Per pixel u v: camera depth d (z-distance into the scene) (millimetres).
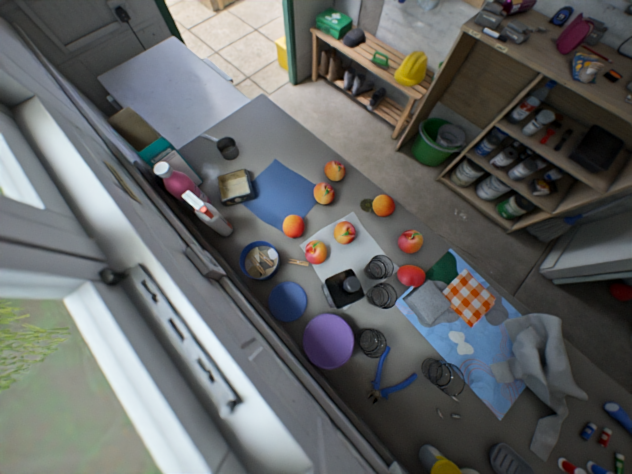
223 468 224
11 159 328
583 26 915
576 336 1475
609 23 998
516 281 1597
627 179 1065
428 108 1710
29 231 245
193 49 2446
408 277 640
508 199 1632
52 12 925
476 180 1808
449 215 1771
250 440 259
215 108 1025
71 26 988
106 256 332
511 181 1448
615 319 1509
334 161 775
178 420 224
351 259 726
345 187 816
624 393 600
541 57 996
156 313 306
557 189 1381
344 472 304
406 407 593
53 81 722
